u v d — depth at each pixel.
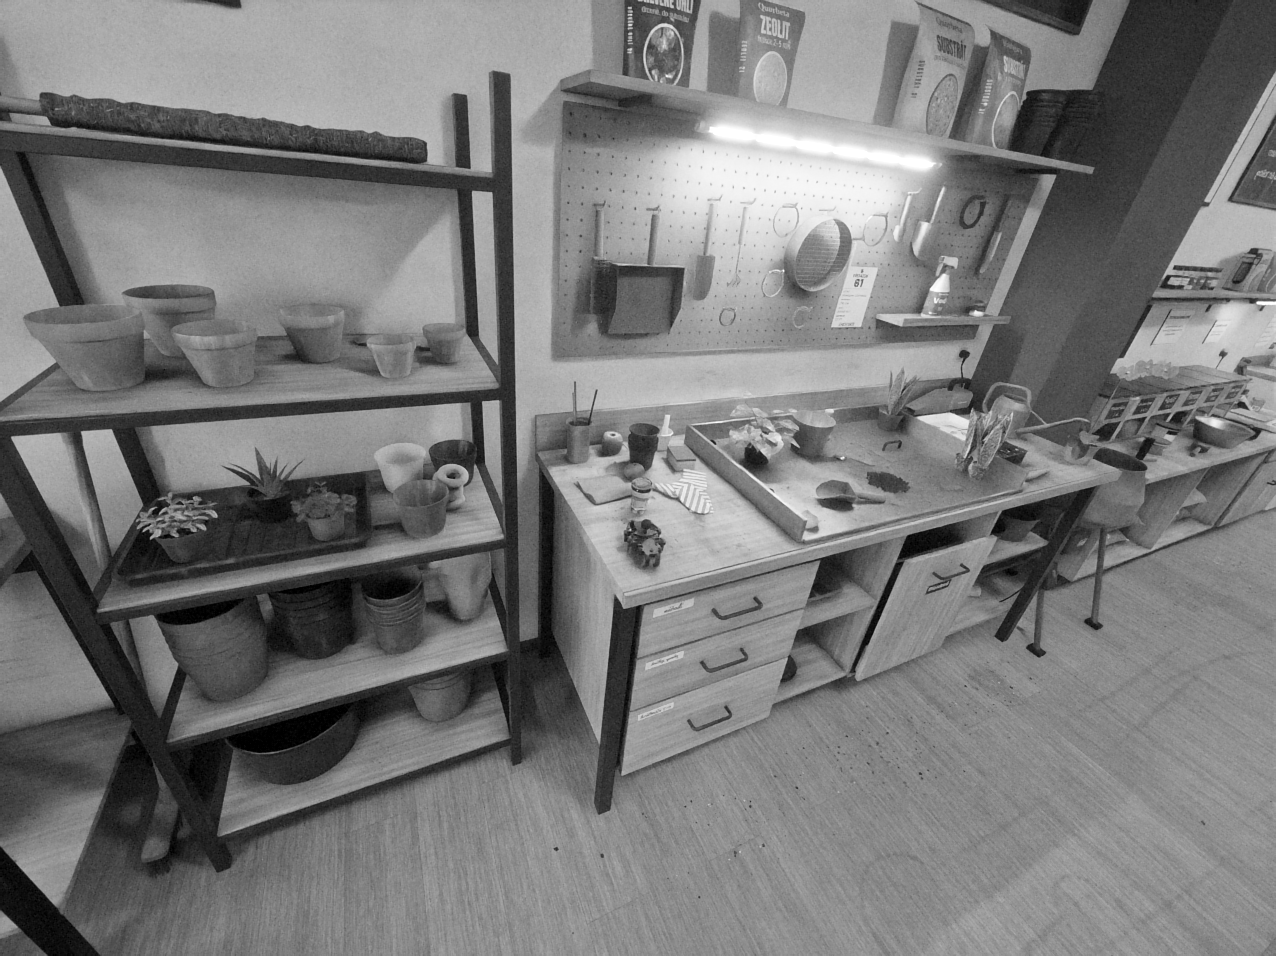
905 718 1.968
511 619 1.373
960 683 2.139
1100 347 2.249
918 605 1.818
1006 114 1.625
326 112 1.085
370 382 1.019
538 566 1.870
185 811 1.227
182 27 0.950
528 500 1.748
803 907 1.413
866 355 2.100
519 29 1.153
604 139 1.305
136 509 1.280
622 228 1.427
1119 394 2.496
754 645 1.487
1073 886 1.519
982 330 2.336
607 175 1.347
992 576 2.800
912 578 1.702
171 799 1.403
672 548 1.270
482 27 1.125
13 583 1.245
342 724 1.434
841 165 1.618
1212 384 2.869
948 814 1.668
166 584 1.019
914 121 1.510
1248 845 1.669
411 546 1.187
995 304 2.289
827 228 1.706
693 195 1.467
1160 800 1.775
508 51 1.163
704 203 1.491
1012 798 1.733
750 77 1.282
